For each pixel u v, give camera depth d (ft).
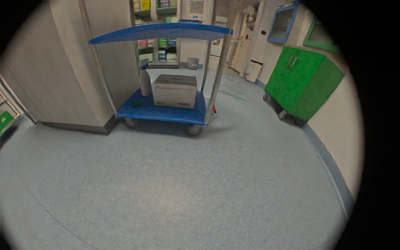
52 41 0.506
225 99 3.203
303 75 1.418
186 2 3.082
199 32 0.782
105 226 1.007
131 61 2.110
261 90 4.637
